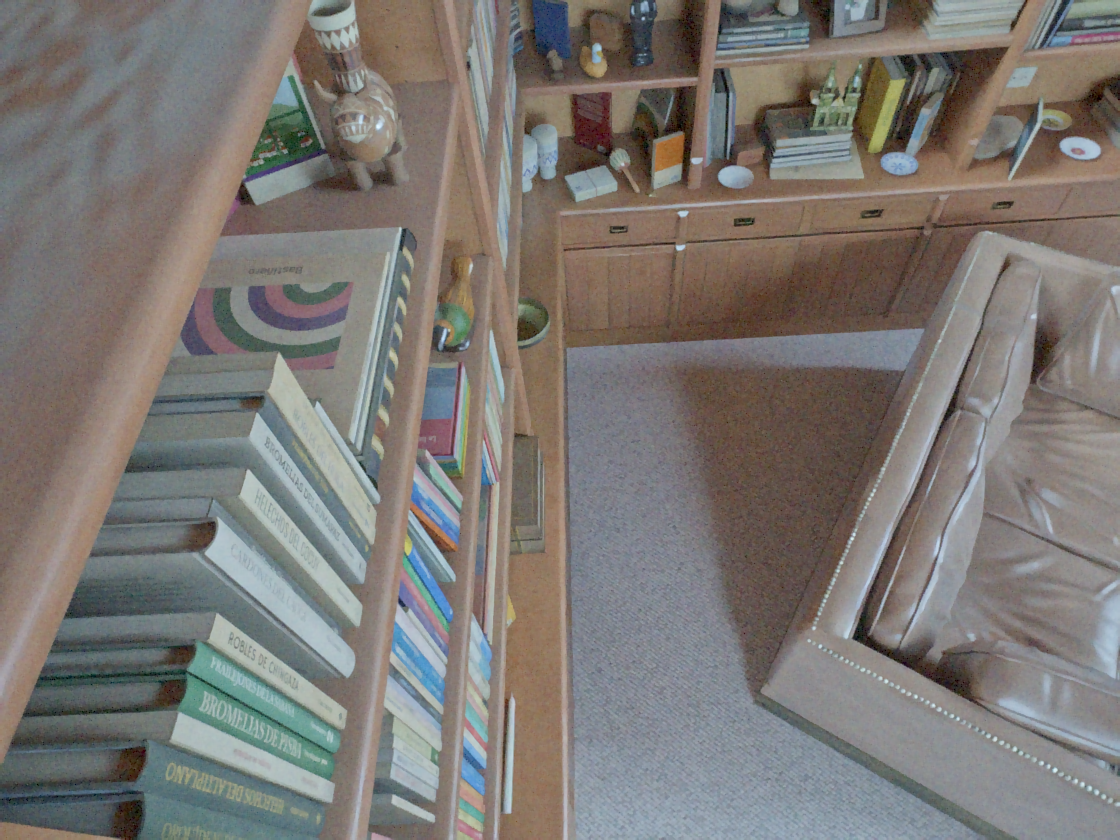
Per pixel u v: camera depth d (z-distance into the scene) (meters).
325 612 0.543
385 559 0.609
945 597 1.826
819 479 2.728
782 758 2.178
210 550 0.366
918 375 2.008
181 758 0.338
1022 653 1.596
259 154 0.865
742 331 3.125
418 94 1.036
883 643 1.656
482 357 1.181
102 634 0.363
